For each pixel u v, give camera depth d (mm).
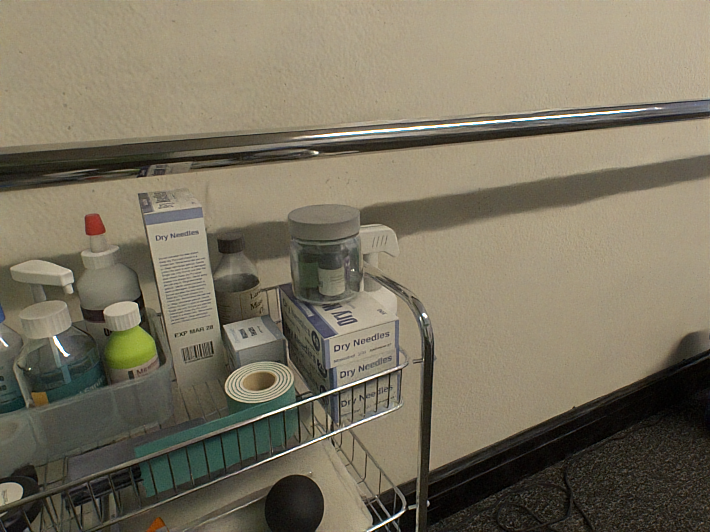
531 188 889
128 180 577
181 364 474
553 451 1182
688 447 1257
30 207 540
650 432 1313
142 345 410
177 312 455
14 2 477
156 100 562
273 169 654
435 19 689
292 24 603
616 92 907
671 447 1259
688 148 1070
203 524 504
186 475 368
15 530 326
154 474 354
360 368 424
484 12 722
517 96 803
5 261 547
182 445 345
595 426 1240
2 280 552
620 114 702
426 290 854
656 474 1176
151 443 345
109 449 386
